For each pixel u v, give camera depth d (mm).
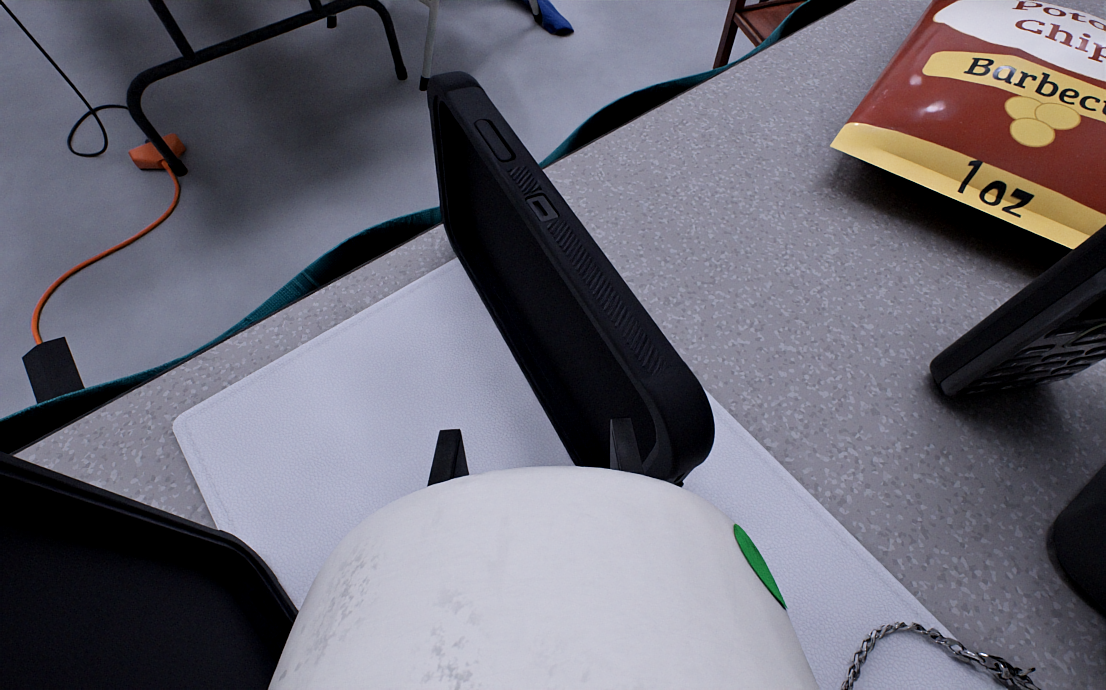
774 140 286
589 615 59
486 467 195
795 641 69
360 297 234
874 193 267
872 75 314
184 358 225
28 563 100
